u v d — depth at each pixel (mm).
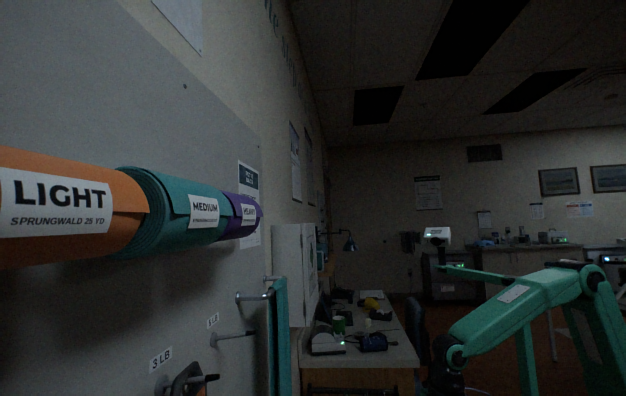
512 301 560
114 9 345
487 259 4239
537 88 3172
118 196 198
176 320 428
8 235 134
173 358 416
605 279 574
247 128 809
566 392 2151
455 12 1909
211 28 656
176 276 435
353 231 5050
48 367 246
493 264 4224
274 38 1329
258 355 781
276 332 775
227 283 613
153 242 241
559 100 3567
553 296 552
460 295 4262
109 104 329
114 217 195
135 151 365
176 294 432
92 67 309
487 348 525
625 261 2188
